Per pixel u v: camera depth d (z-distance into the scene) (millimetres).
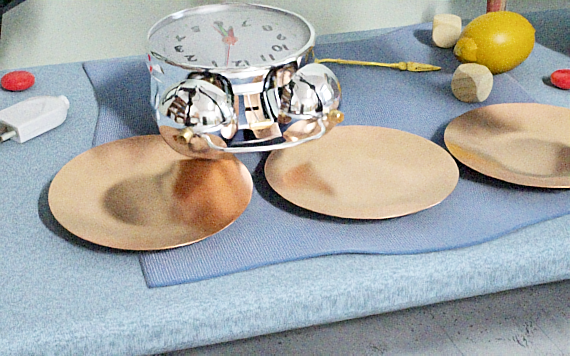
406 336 571
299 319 541
